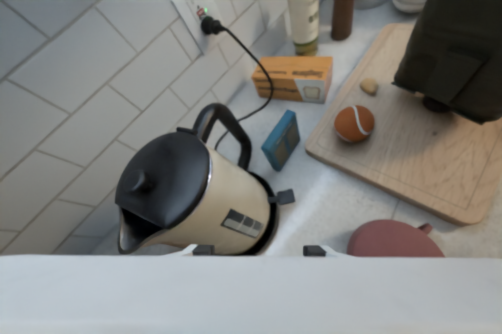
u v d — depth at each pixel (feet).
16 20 0.743
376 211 1.040
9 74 0.795
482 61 0.701
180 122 1.498
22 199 1.030
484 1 0.625
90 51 0.935
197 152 0.645
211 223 0.677
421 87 0.975
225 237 0.799
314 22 1.435
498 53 0.676
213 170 0.649
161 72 1.216
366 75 1.353
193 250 0.337
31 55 0.812
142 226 0.720
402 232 0.819
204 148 0.656
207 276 0.173
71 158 1.098
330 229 1.069
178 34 1.178
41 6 0.769
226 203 0.707
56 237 1.255
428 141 1.046
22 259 0.208
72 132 1.042
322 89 1.322
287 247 1.095
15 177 0.966
